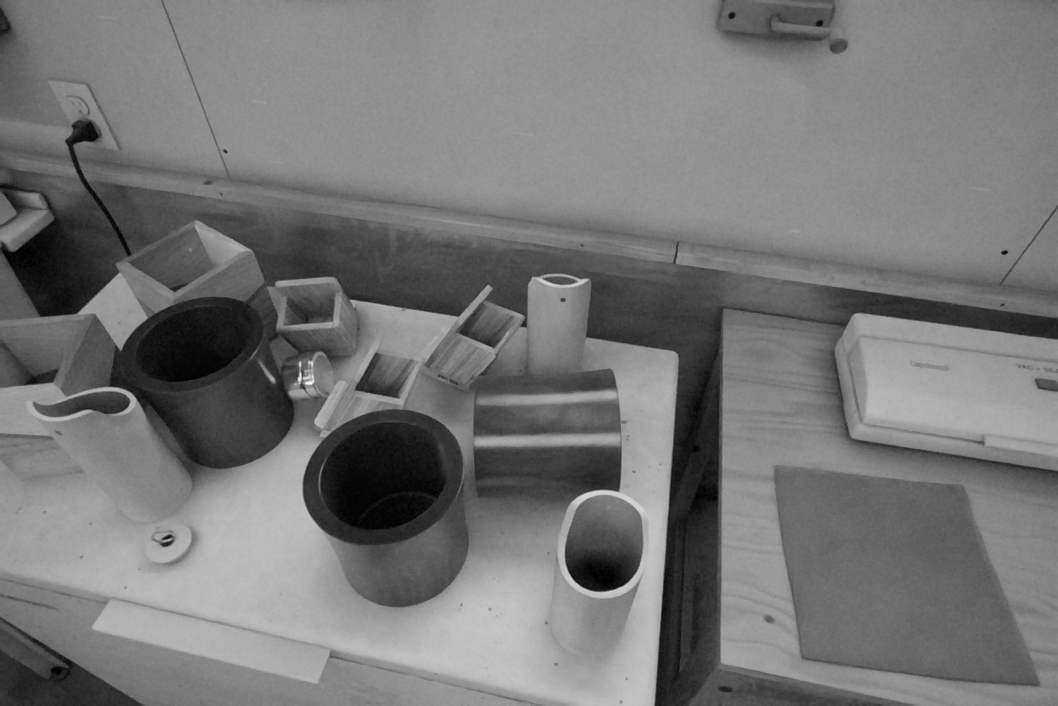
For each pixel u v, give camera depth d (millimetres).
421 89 887
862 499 779
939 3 692
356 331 970
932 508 773
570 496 737
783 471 804
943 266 922
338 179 1030
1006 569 724
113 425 642
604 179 931
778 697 1122
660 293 1026
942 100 762
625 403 892
